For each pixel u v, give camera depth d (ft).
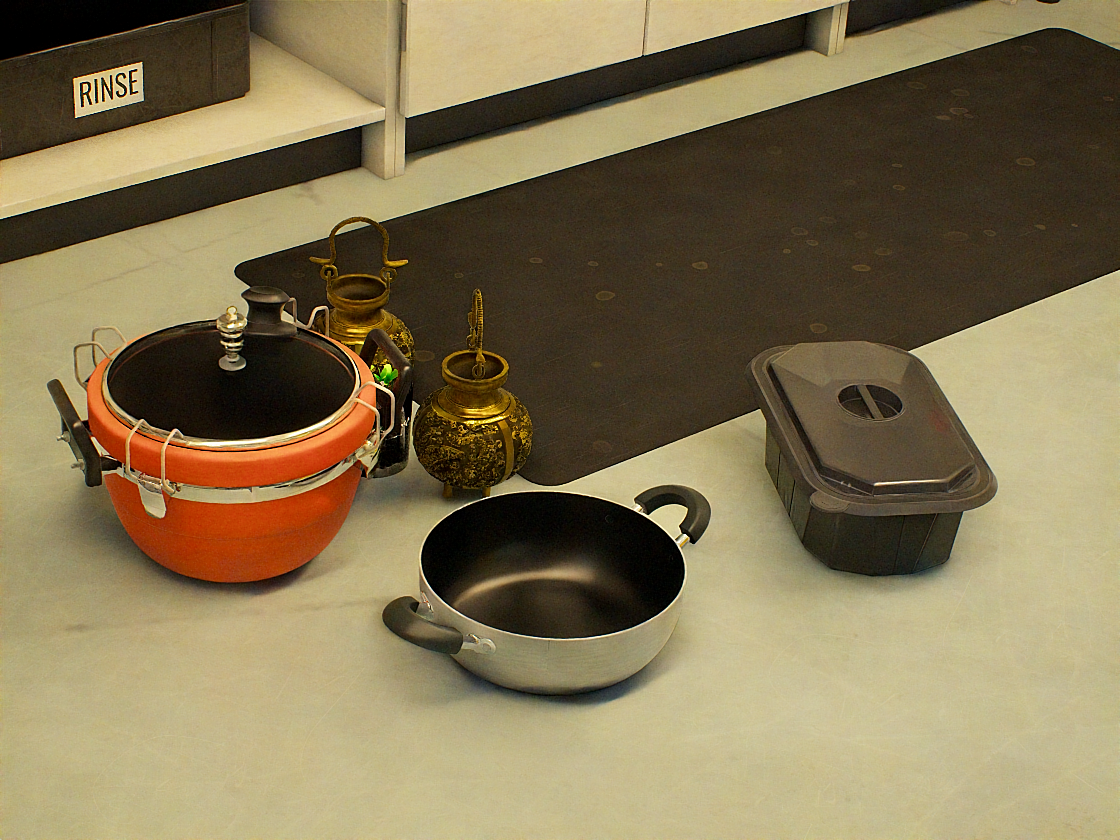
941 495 7.568
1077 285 9.646
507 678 7.005
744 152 10.521
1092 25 12.203
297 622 7.360
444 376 7.816
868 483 7.535
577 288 9.314
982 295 9.457
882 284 9.491
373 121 9.962
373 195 10.008
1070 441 8.577
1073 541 8.007
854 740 7.011
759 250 9.692
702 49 11.291
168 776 6.696
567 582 7.600
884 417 7.950
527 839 6.550
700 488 8.161
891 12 12.061
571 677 6.968
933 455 7.679
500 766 6.814
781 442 7.822
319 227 9.720
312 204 9.901
